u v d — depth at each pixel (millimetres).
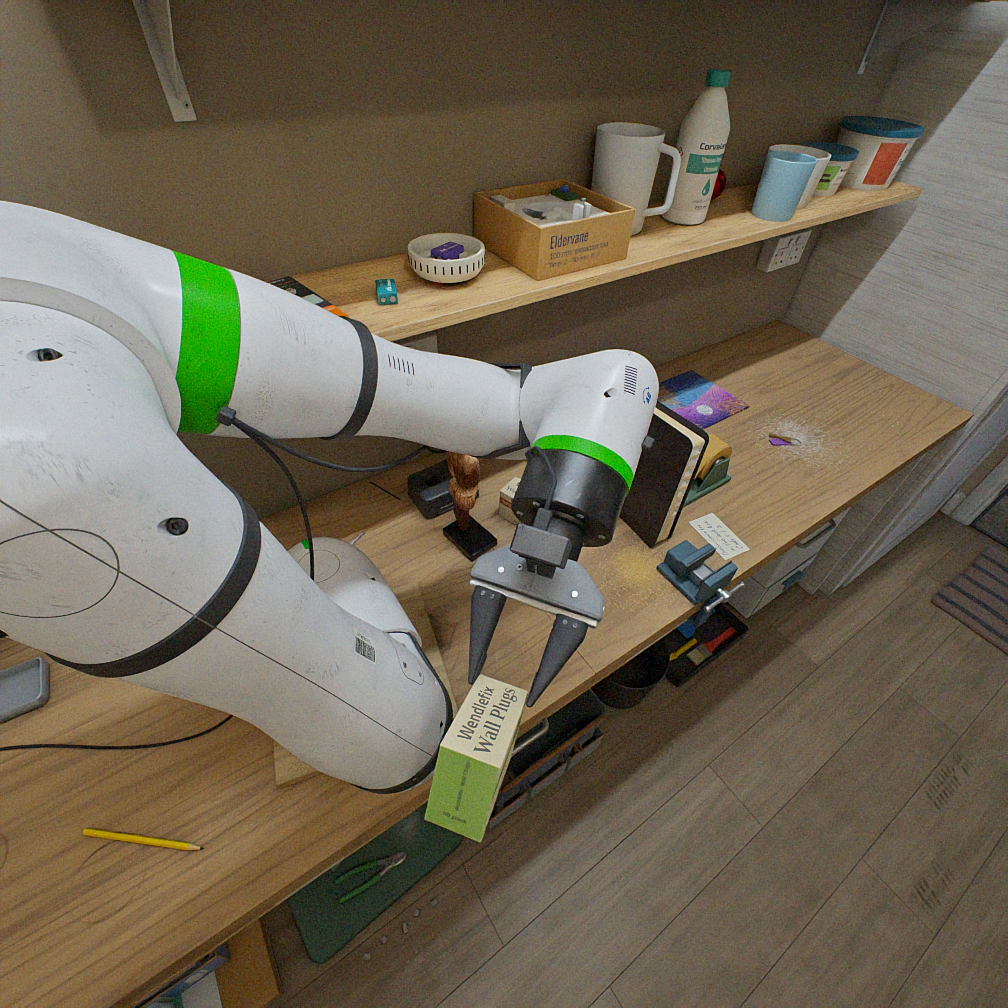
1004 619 1907
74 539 183
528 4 721
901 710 1656
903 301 1398
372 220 780
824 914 1284
